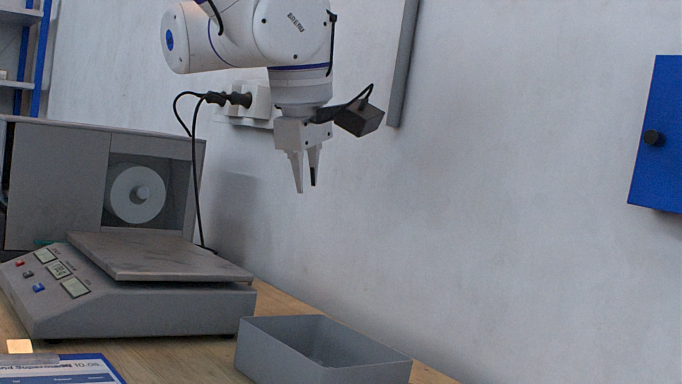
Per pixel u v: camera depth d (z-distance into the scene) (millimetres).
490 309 973
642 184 694
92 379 788
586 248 833
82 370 810
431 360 1075
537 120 903
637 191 700
